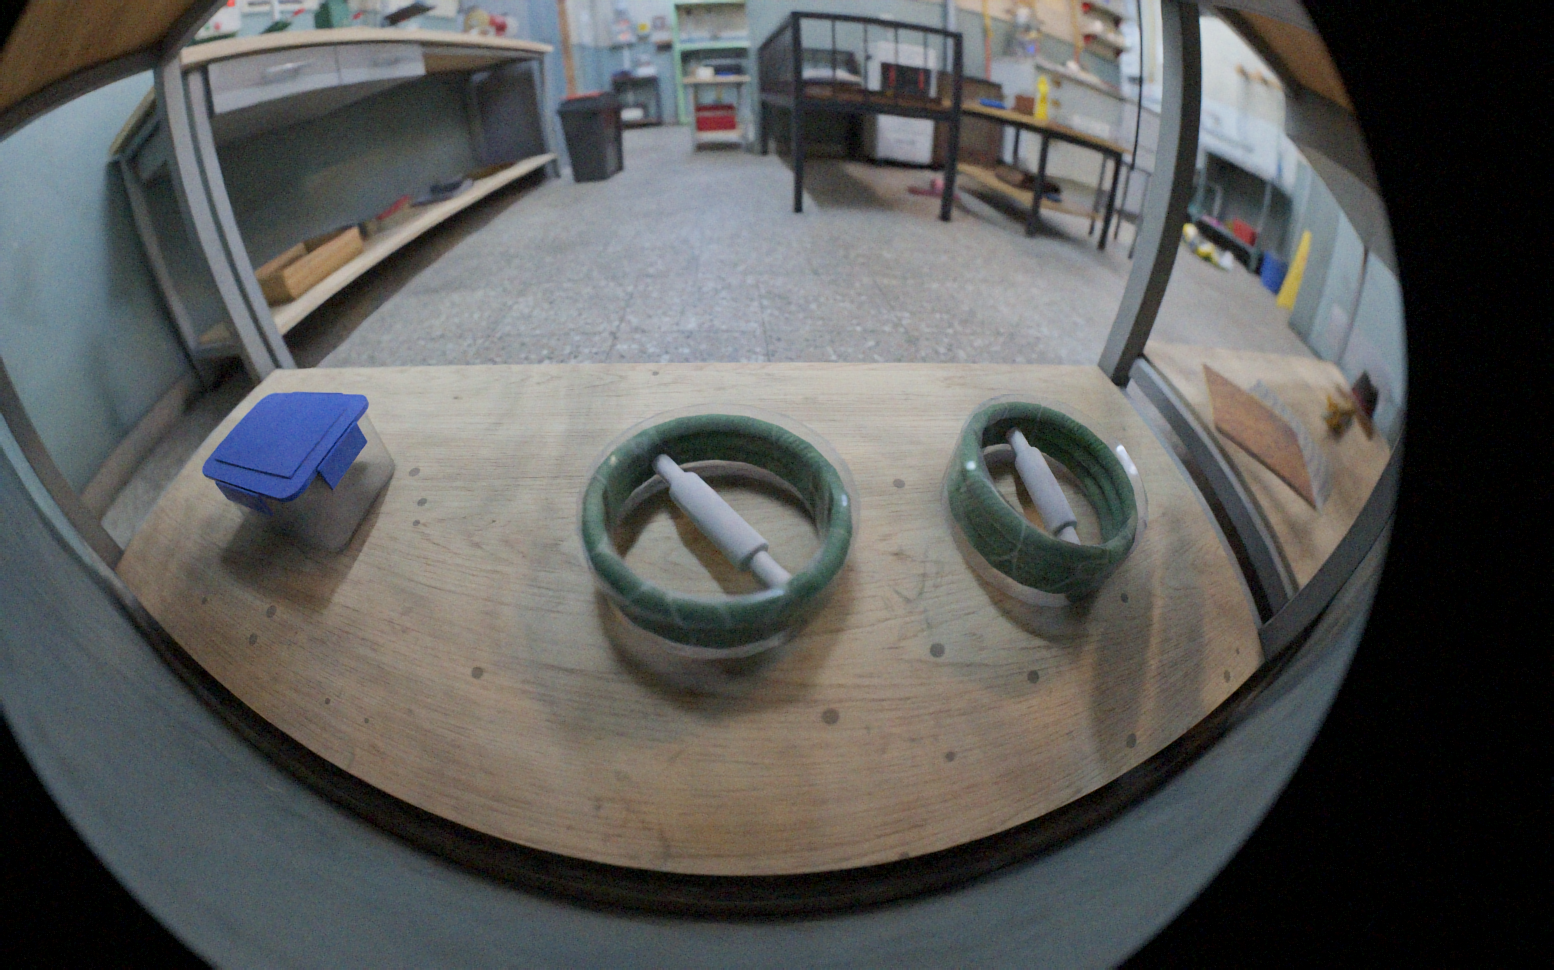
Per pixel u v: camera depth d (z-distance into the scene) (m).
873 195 1.789
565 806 0.179
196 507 0.363
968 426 0.320
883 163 2.401
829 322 0.897
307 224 1.351
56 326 0.365
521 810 0.174
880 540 0.313
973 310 0.905
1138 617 0.190
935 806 0.148
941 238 1.313
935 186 1.776
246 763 0.143
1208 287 1.034
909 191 1.842
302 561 0.318
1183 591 0.182
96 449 0.509
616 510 0.338
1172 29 0.152
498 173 2.130
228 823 0.053
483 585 0.309
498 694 0.239
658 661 0.258
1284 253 0.966
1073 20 1.606
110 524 0.479
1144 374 0.439
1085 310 0.884
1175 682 0.129
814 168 2.330
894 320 0.887
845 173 2.210
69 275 0.392
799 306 0.961
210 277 0.482
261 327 0.749
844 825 0.154
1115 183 1.108
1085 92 1.604
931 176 2.243
